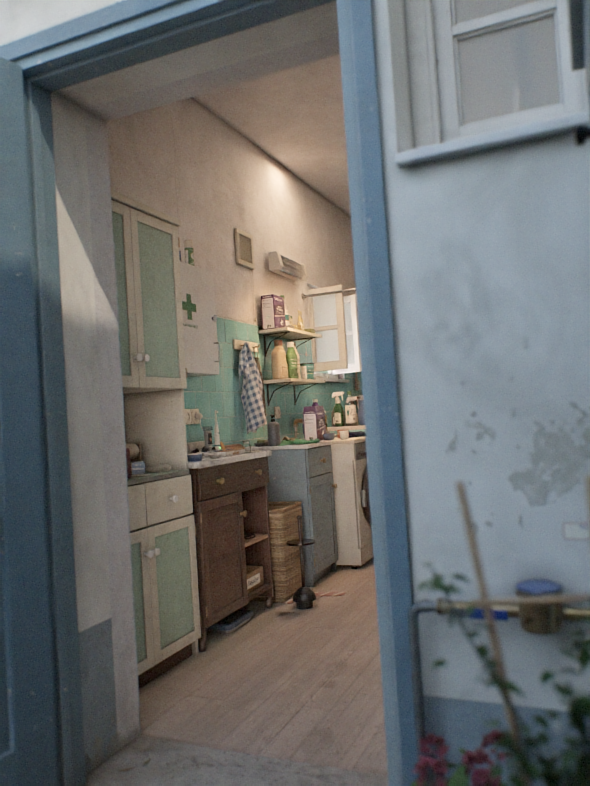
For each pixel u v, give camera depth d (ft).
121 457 7.465
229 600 10.567
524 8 5.130
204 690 8.519
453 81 5.338
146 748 7.082
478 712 4.564
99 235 7.392
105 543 7.124
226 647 10.075
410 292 4.770
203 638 9.906
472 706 4.580
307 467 13.368
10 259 5.919
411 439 4.760
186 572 9.679
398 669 4.746
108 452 7.272
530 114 5.107
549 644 4.388
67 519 6.480
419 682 4.567
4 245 5.880
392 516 4.771
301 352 17.250
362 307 4.911
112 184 10.711
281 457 13.584
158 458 10.117
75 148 7.135
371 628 10.540
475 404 4.586
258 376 14.146
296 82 12.848
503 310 4.518
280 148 15.959
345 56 4.977
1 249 5.853
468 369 4.606
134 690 7.385
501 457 4.516
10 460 5.781
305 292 17.862
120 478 7.424
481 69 5.313
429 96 5.304
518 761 2.425
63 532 6.420
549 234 4.406
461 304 4.628
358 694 8.107
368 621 10.901
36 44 6.120
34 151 6.369
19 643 5.729
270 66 6.681
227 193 14.242
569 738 2.590
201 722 7.618
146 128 11.684
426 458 4.717
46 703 5.902
